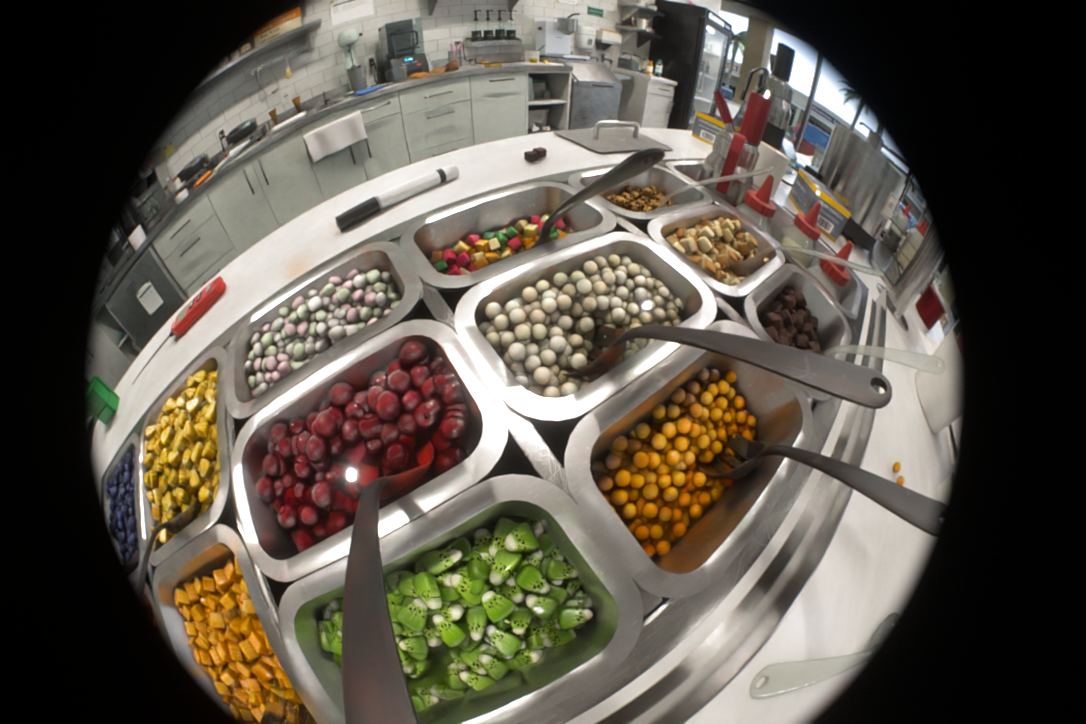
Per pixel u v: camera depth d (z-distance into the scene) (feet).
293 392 0.535
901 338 0.706
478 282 0.669
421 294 0.664
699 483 0.586
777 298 0.809
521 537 0.474
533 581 0.447
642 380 0.551
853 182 0.817
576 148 1.166
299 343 0.667
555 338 0.613
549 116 6.015
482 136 5.174
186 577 0.331
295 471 0.494
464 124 4.750
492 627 0.433
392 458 0.530
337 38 2.667
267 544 0.404
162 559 0.291
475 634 0.415
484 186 0.939
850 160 0.745
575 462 0.480
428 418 0.575
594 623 0.427
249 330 0.645
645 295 0.695
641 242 0.759
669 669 0.316
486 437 0.500
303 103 3.536
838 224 0.933
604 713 0.285
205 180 2.430
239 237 3.610
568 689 0.303
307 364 0.568
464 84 3.989
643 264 0.795
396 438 0.554
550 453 0.498
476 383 0.547
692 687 0.253
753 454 0.593
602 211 0.832
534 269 0.690
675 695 0.259
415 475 0.482
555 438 0.770
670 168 1.086
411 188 0.890
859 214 0.908
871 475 0.254
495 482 0.465
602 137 1.255
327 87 3.607
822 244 0.945
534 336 0.624
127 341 2.996
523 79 4.378
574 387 0.578
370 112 3.564
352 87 3.613
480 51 4.653
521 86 4.512
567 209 0.614
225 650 0.268
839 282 0.726
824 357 0.277
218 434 0.479
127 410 0.496
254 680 0.268
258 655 0.299
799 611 0.322
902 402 0.534
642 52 5.960
